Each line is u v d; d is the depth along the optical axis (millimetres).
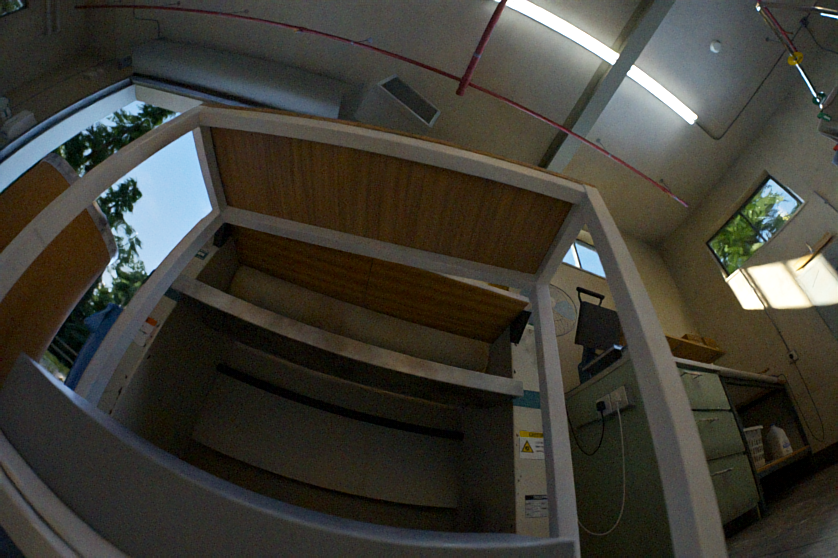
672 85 2460
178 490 119
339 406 969
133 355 387
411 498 872
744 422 2013
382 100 1943
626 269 436
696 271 3200
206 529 111
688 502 198
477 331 1092
